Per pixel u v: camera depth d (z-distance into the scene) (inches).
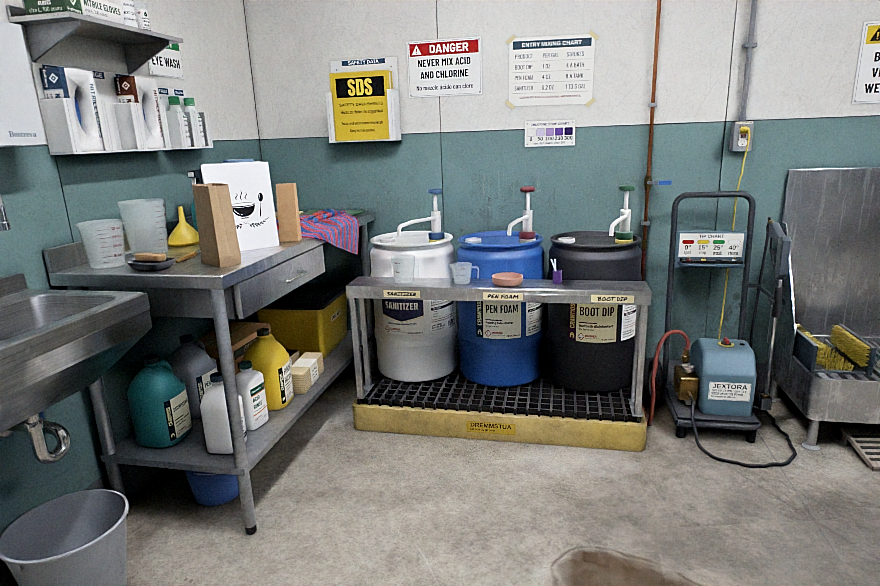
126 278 64.14
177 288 63.12
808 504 73.76
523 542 68.86
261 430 78.10
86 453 72.73
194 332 93.60
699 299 102.72
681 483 79.10
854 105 89.79
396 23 100.85
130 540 71.79
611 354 92.44
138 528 73.99
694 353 94.70
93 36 70.55
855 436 85.31
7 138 56.67
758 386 95.04
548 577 63.31
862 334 97.81
